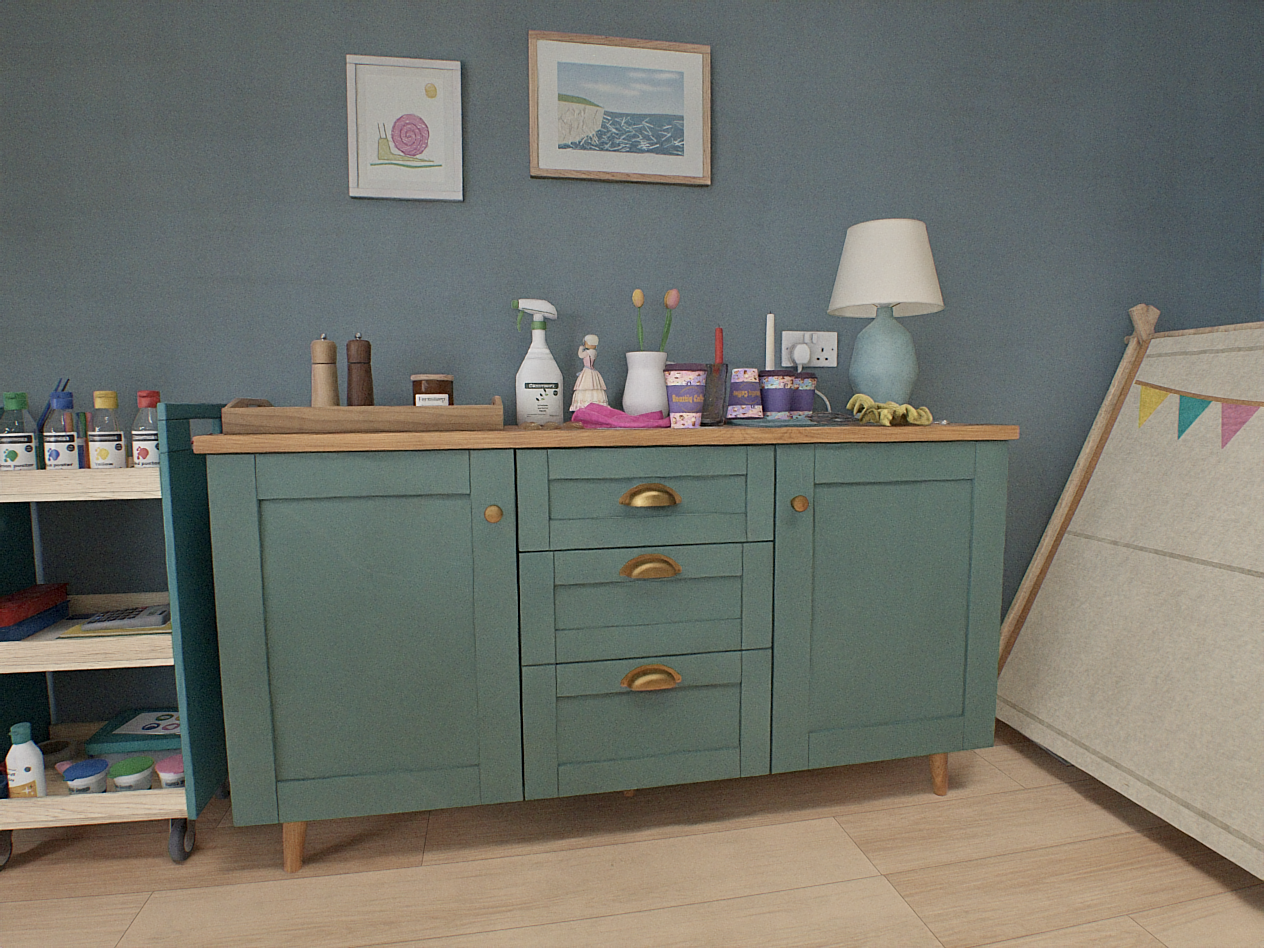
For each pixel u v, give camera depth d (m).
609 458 1.246
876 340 1.546
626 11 1.604
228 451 1.118
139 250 1.461
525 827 1.410
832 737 1.376
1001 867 1.260
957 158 1.789
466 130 1.563
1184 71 1.897
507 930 1.123
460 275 1.588
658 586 1.292
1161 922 1.102
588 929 1.125
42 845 1.319
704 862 1.296
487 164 1.578
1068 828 1.371
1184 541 1.480
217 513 1.133
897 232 1.490
